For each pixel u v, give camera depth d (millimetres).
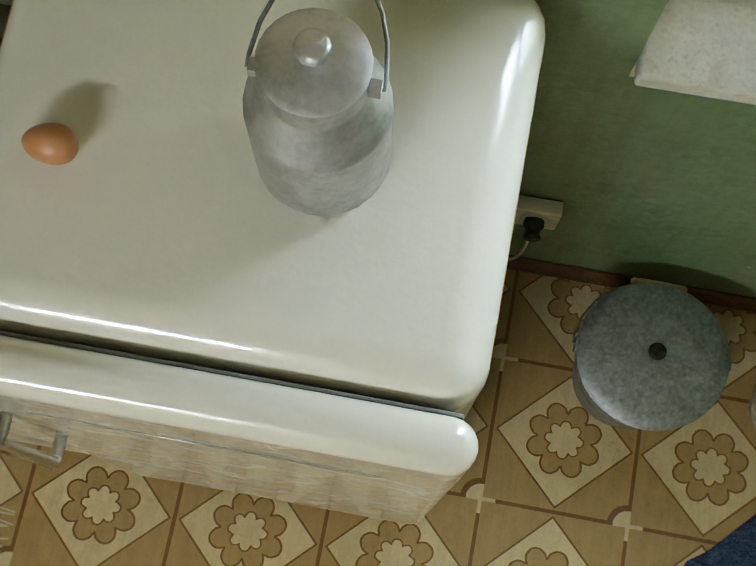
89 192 1168
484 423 2362
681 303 2147
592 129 1680
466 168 1179
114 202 1165
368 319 1140
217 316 1140
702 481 2340
